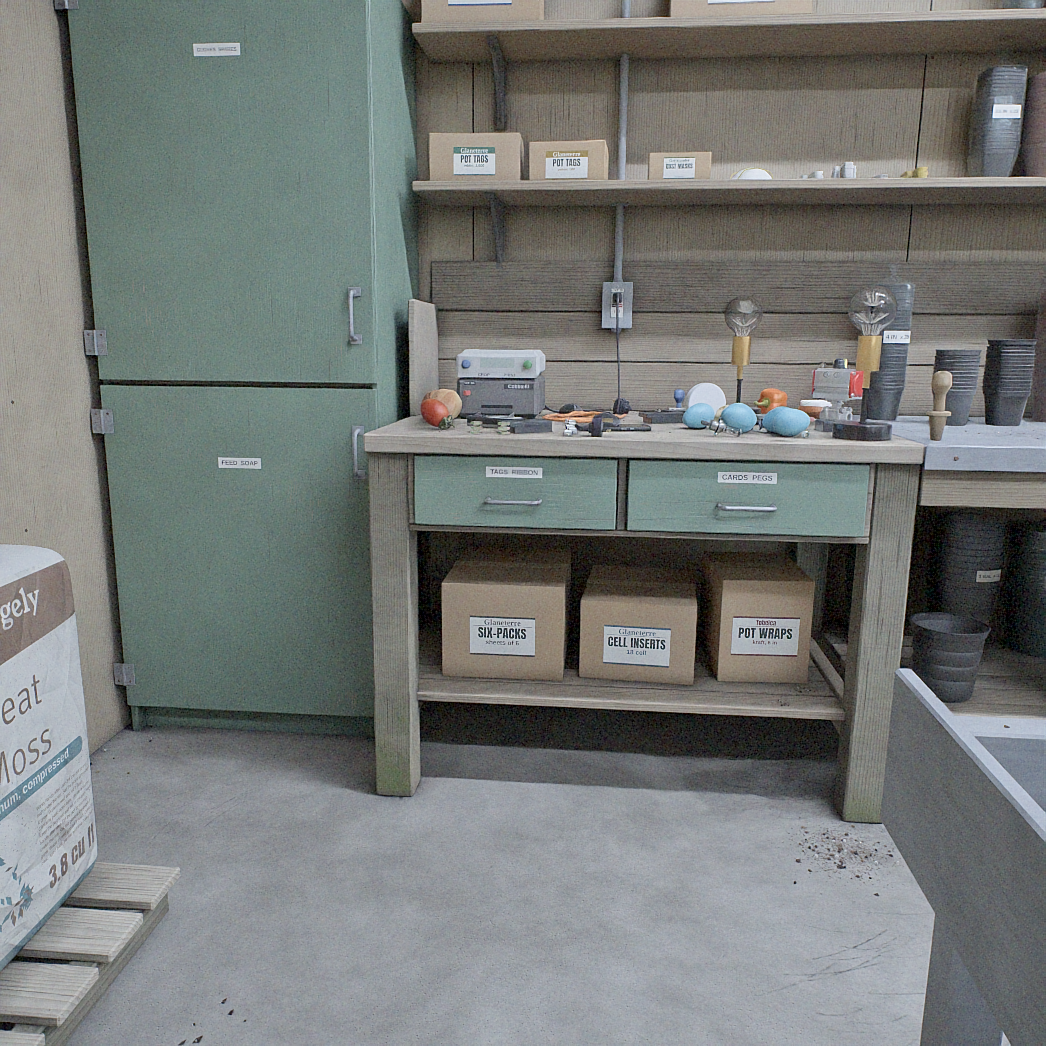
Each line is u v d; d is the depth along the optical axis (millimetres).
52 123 2038
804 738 2407
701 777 2184
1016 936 403
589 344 2554
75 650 1495
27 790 1358
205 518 2245
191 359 2165
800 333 2493
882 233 2440
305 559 2242
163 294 2139
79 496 2185
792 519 1836
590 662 2171
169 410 2196
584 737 2400
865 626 1888
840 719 1996
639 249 2509
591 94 2439
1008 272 2410
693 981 1484
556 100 2451
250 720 2414
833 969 1516
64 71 2077
